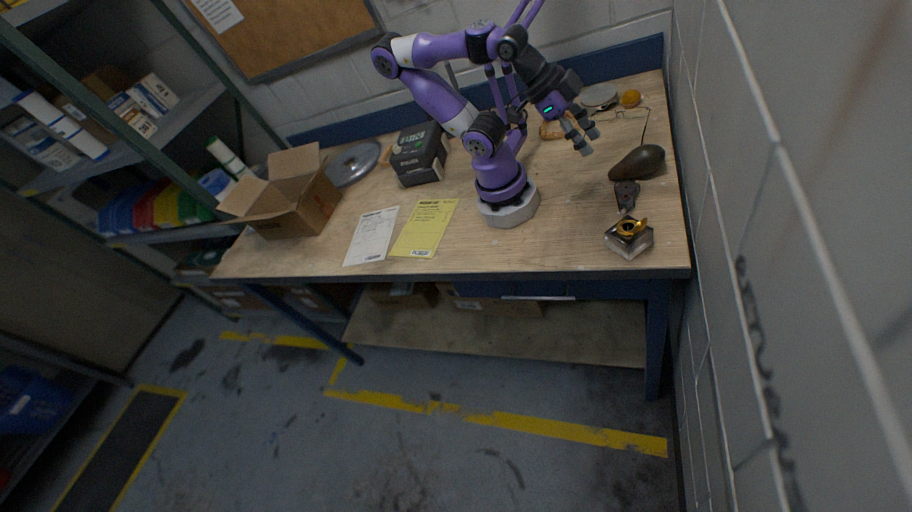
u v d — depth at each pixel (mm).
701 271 647
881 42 182
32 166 2276
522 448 1357
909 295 169
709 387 611
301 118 1479
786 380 306
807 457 273
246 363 2245
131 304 2709
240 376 2195
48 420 2233
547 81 554
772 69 315
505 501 1276
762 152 342
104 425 2417
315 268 1046
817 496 260
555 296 793
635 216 728
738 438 451
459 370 1653
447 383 1637
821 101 238
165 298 2908
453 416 1534
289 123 1517
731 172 444
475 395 1553
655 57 969
